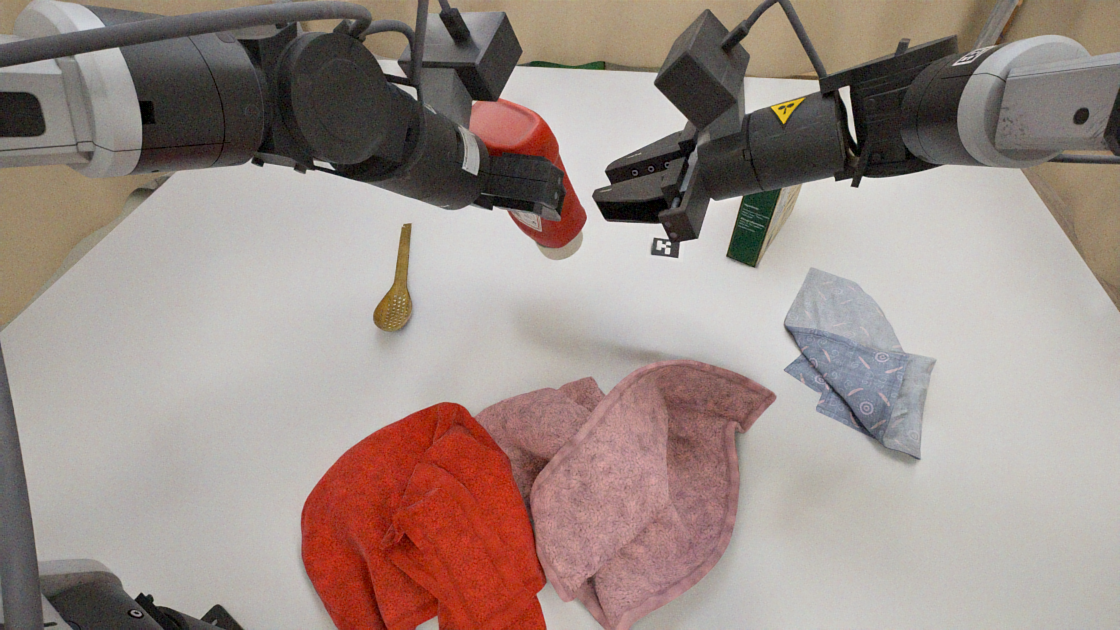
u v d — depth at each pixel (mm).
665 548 421
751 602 402
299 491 470
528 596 390
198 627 332
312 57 232
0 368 112
